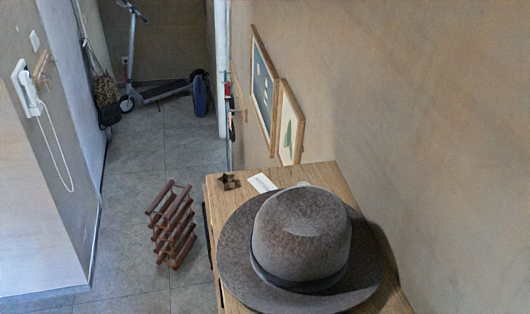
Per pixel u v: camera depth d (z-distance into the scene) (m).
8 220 2.169
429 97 0.556
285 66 1.293
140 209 3.234
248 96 2.082
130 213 3.198
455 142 0.512
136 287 2.708
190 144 3.893
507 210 0.439
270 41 1.464
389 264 0.726
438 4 0.516
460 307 0.537
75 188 2.582
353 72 0.791
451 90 0.509
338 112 0.890
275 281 0.657
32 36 2.061
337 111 0.895
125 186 3.423
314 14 0.976
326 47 0.920
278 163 1.451
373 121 0.729
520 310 0.436
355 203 0.835
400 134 0.641
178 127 4.093
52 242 2.341
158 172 3.573
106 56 4.191
